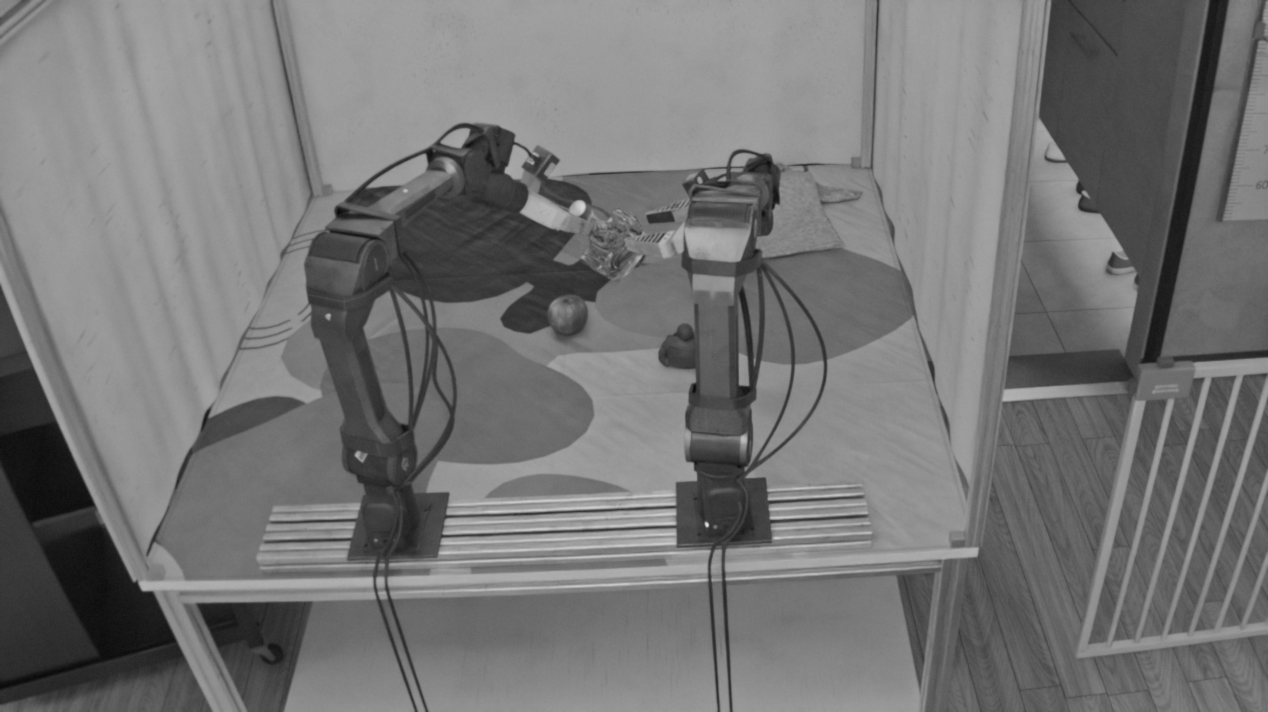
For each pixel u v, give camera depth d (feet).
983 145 4.956
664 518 5.399
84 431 4.611
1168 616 7.901
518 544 5.280
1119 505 7.158
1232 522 9.224
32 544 6.715
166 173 5.704
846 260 7.340
